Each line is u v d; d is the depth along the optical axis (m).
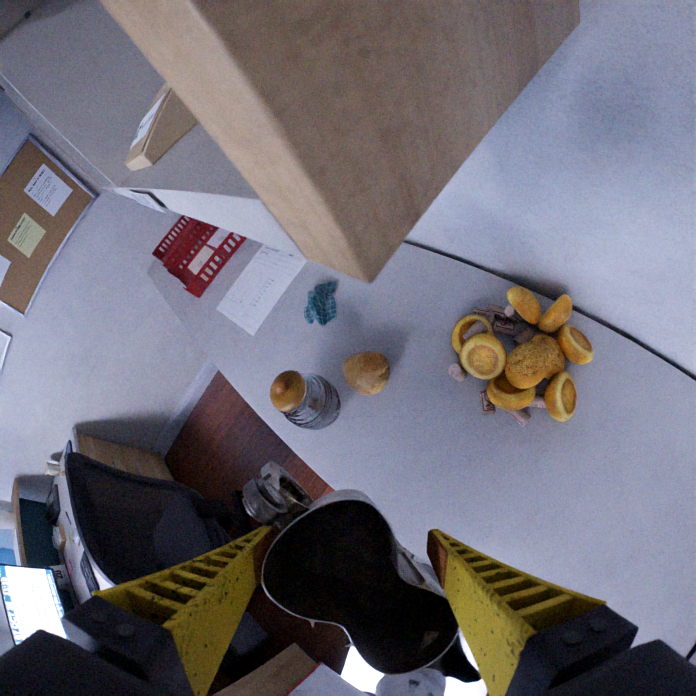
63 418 1.092
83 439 1.160
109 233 1.014
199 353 1.757
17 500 0.719
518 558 0.317
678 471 0.251
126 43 0.130
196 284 0.823
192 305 0.859
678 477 0.248
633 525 0.258
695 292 0.215
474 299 0.515
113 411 1.372
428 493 0.411
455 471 0.411
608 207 0.251
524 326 0.459
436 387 0.477
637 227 0.236
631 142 0.165
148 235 1.185
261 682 0.603
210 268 0.838
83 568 0.659
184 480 1.646
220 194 0.054
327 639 0.959
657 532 0.231
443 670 0.068
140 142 0.145
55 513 0.881
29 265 0.724
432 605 0.108
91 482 0.532
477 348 0.409
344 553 0.139
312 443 0.516
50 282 0.850
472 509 0.376
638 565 0.223
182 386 1.744
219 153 0.073
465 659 0.069
